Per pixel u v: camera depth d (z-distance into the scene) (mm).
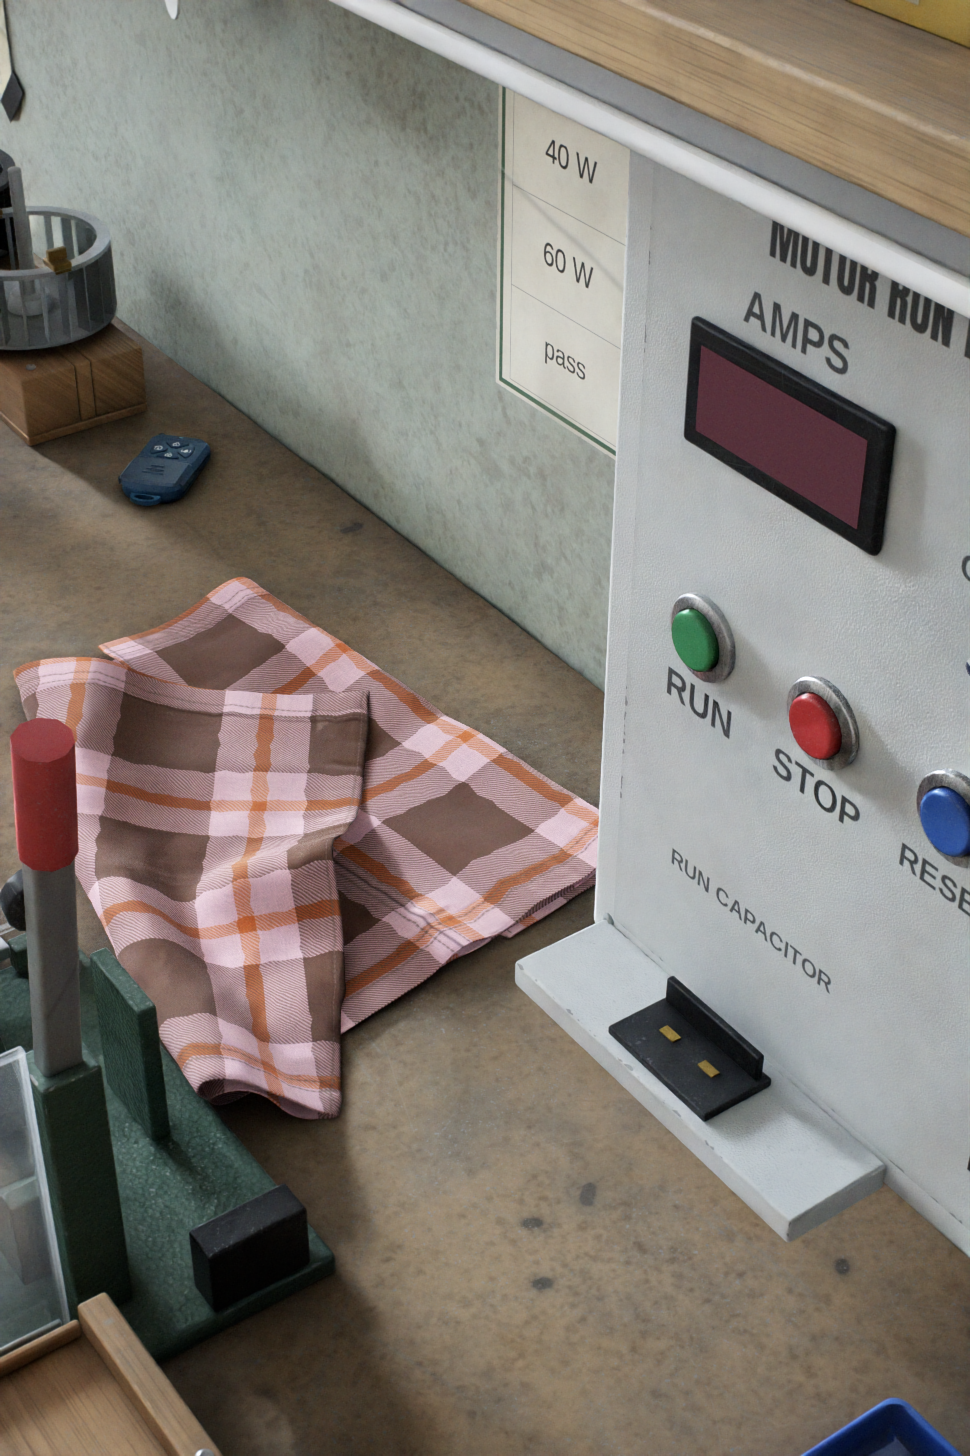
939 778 659
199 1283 771
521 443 1089
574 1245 808
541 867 973
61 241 1487
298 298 1232
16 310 1316
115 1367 687
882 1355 768
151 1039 804
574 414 1038
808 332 644
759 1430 742
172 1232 798
